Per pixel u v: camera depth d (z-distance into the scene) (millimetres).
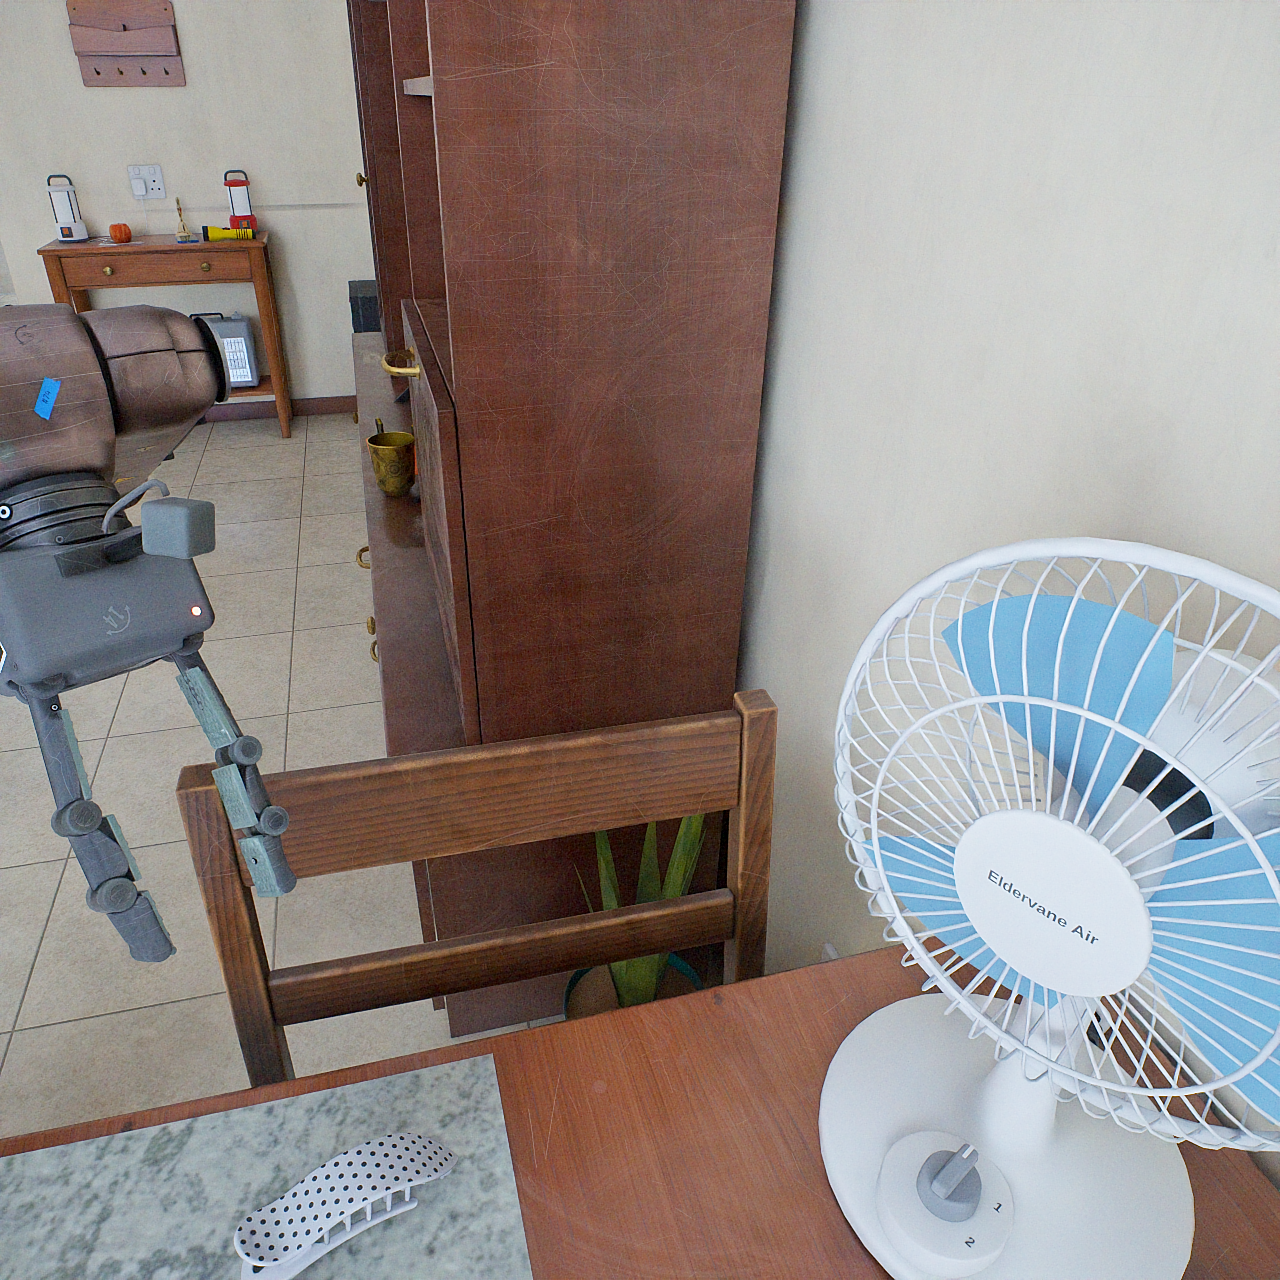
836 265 925
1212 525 538
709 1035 603
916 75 755
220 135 3529
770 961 1367
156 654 450
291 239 3781
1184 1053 606
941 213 749
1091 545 334
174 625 453
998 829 358
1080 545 337
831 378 966
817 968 651
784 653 1177
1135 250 565
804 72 935
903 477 857
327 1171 476
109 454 453
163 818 1863
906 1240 463
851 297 906
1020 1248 467
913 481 842
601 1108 558
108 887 422
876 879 482
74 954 1564
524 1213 503
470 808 642
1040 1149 497
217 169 3584
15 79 3263
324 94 3555
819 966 653
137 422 468
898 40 773
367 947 1596
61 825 421
